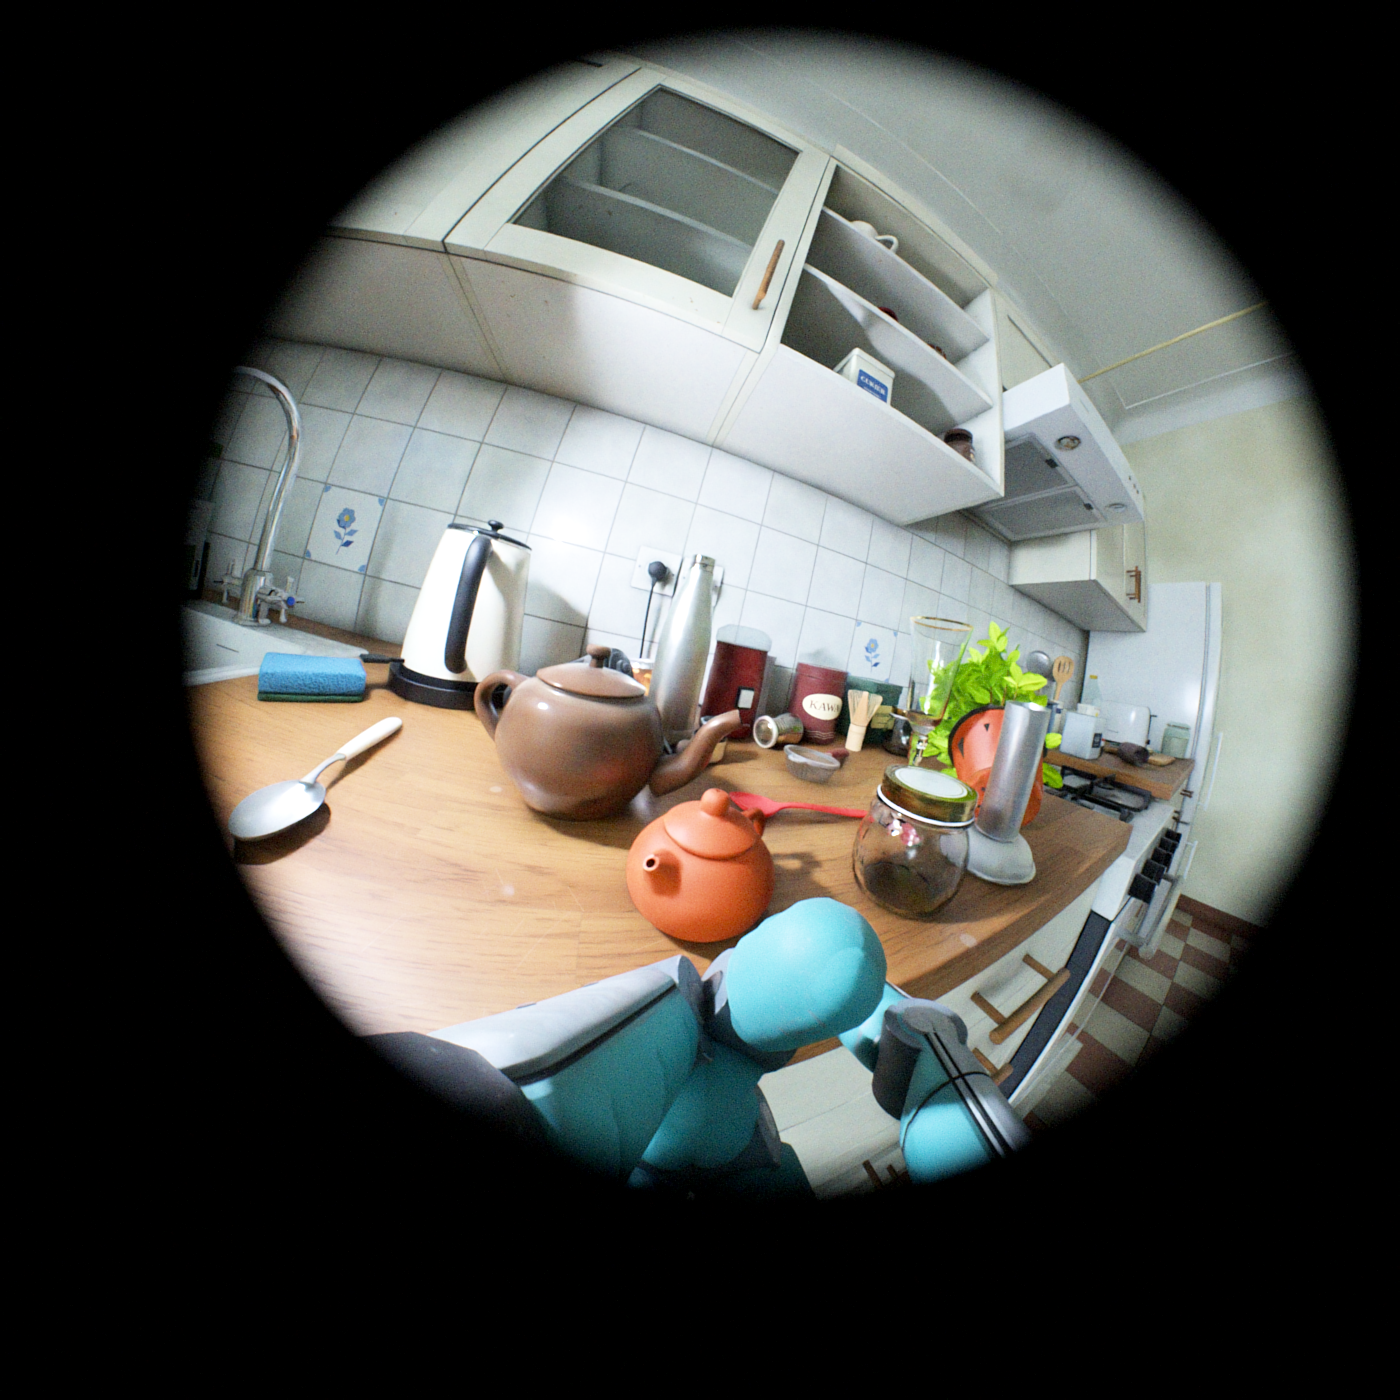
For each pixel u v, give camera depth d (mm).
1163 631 1088
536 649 549
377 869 97
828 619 790
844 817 304
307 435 344
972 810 177
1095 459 573
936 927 160
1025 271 1109
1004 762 237
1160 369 1229
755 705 520
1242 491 1064
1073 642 1385
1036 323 1328
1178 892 349
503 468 516
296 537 351
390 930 75
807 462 669
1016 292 1220
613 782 197
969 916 169
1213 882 852
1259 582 981
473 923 99
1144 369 1288
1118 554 959
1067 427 525
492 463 507
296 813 91
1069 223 814
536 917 117
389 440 420
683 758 237
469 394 478
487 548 298
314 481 361
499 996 74
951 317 611
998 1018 158
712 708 499
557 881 144
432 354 410
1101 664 1331
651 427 624
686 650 402
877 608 849
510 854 150
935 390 625
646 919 138
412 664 291
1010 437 618
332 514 381
